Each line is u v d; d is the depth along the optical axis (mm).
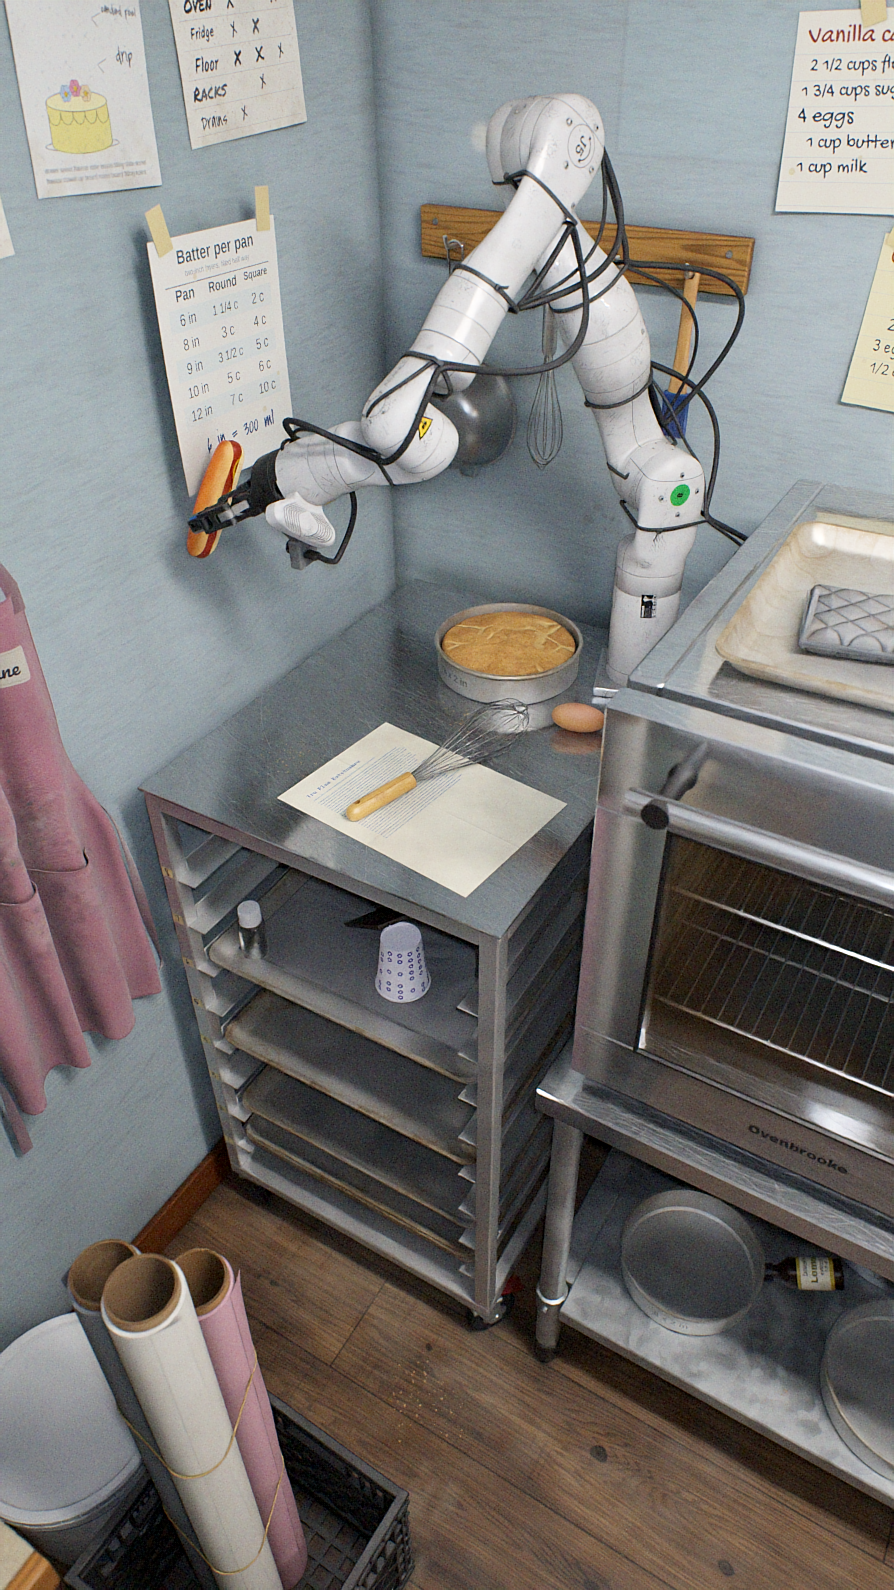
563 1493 1601
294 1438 1471
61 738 1323
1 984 1289
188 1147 1891
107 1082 1626
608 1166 1794
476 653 1530
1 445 1120
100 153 1109
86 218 1123
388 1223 1796
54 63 1036
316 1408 1696
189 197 1232
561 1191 1431
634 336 1215
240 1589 1267
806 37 1170
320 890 1695
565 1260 1550
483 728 1469
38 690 1197
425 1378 1731
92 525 1260
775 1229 1703
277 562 1587
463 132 1415
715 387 1426
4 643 1136
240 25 1215
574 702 1518
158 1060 1725
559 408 1508
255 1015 1716
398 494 1790
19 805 1265
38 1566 771
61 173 1079
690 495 1354
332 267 1486
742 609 1027
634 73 1276
